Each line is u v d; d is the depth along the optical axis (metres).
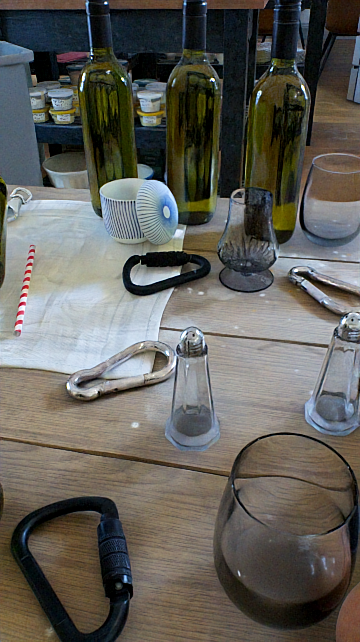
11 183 1.675
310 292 0.625
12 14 2.094
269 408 0.488
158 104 2.232
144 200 0.687
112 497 0.416
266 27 4.481
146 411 0.489
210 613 0.344
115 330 0.586
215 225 0.784
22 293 0.635
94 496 0.401
